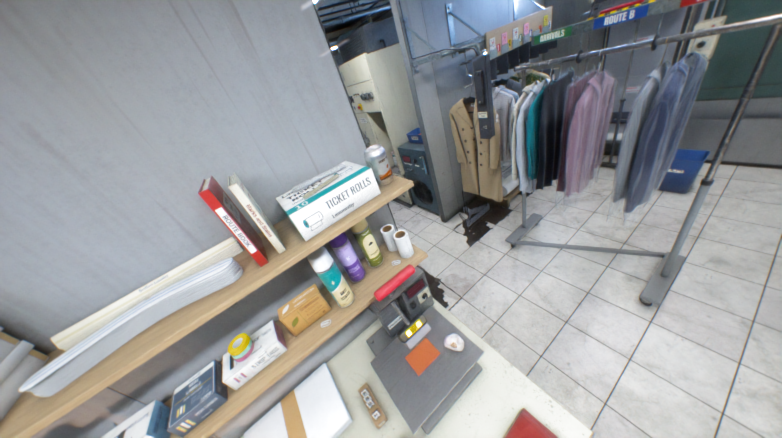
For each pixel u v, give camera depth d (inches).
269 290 31.44
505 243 94.67
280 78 25.16
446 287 86.52
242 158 25.39
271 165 27.14
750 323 53.63
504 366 32.48
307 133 28.28
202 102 22.31
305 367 38.75
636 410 48.38
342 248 30.90
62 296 20.97
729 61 81.87
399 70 108.78
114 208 21.15
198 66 21.44
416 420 28.44
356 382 36.75
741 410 44.38
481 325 71.68
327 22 110.51
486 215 112.18
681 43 82.47
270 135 26.20
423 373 32.32
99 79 18.58
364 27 97.45
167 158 22.11
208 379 26.35
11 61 16.28
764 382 46.21
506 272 83.82
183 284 20.80
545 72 98.63
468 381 31.66
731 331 53.52
